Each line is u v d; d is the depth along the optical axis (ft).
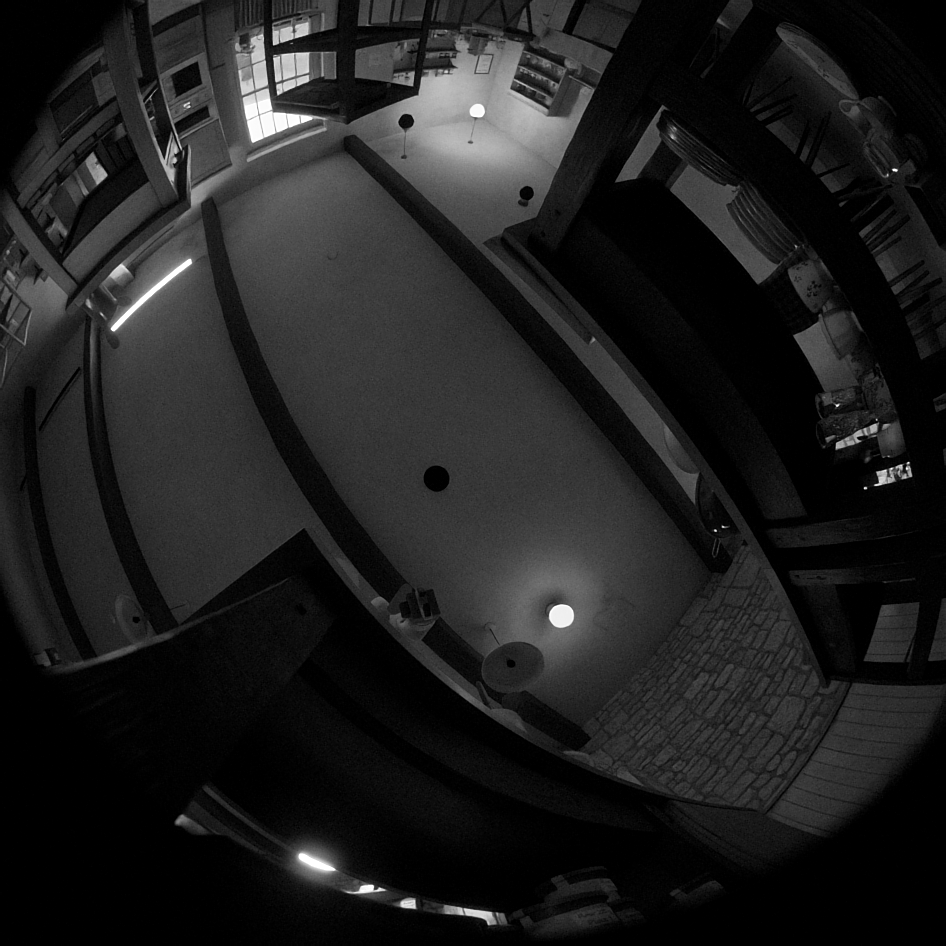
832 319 1.049
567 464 8.942
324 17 4.486
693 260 2.790
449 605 6.765
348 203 10.289
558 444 9.086
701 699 4.495
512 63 11.207
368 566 6.022
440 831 0.581
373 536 6.917
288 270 8.666
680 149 1.185
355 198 10.466
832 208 0.738
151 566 4.112
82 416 4.042
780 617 4.923
